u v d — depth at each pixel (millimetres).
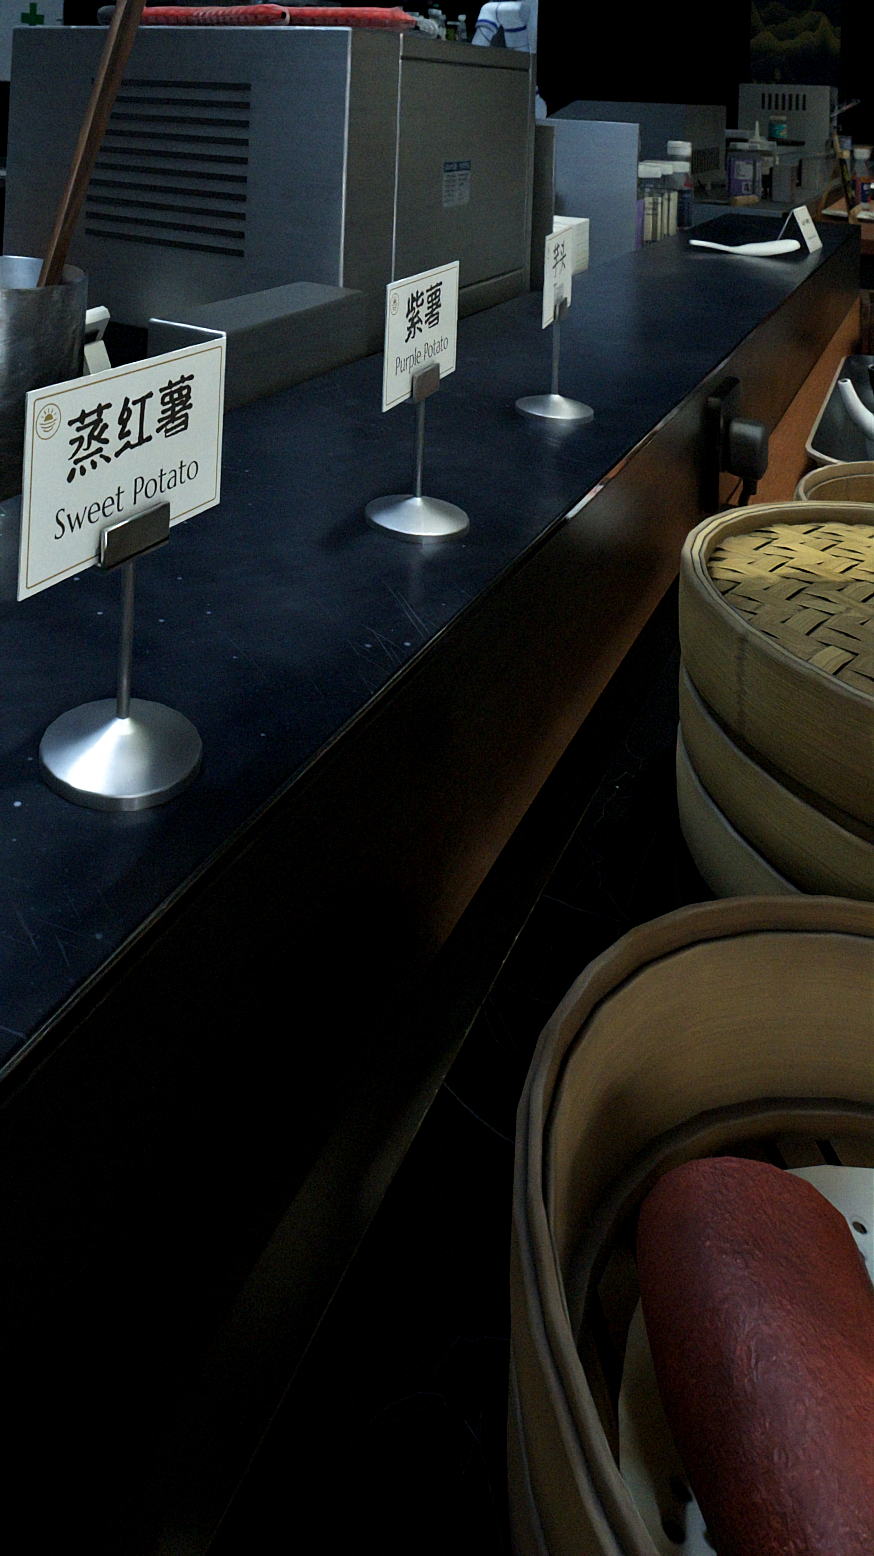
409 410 684
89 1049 241
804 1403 192
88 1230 241
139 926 257
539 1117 226
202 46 969
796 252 1502
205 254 956
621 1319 240
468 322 957
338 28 893
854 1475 183
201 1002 276
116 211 1015
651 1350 215
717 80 7739
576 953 351
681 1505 211
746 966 285
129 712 321
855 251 1816
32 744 325
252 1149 296
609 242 1609
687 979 279
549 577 503
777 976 286
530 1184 213
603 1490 173
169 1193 266
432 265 1026
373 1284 256
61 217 720
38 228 1070
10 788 304
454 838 412
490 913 365
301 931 317
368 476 563
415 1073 307
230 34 953
